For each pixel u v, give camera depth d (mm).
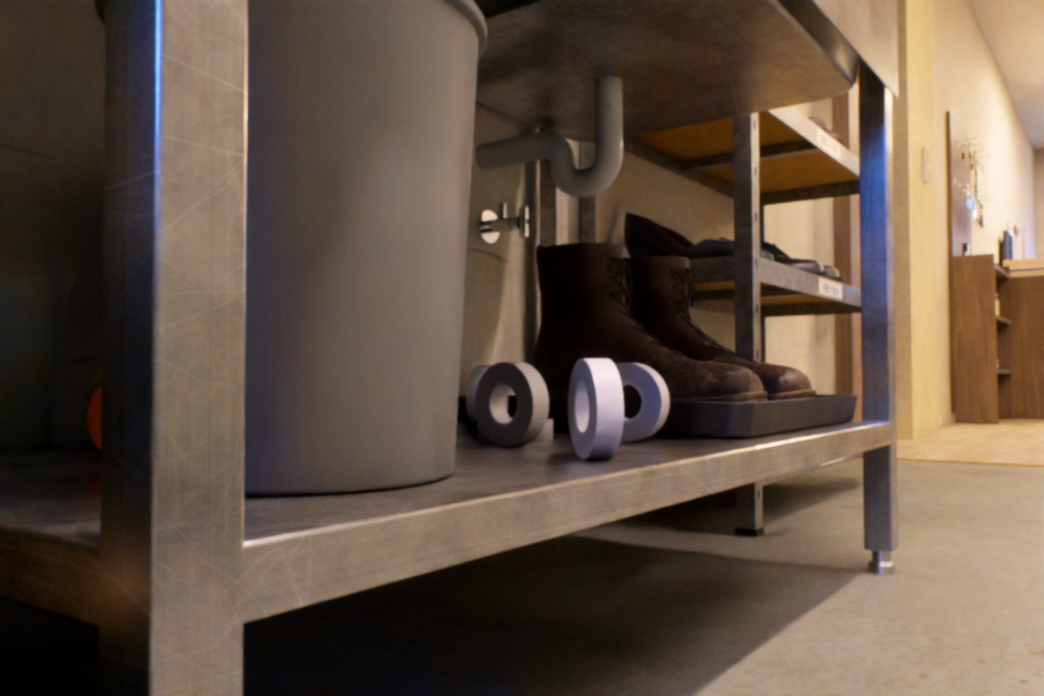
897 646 812
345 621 900
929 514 1590
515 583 1064
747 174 1392
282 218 410
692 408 811
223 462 297
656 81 1081
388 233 433
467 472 523
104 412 295
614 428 580
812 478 2158
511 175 1416
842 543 1315
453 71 468
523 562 1185
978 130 5778
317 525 336
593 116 1226
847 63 1059
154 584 276
